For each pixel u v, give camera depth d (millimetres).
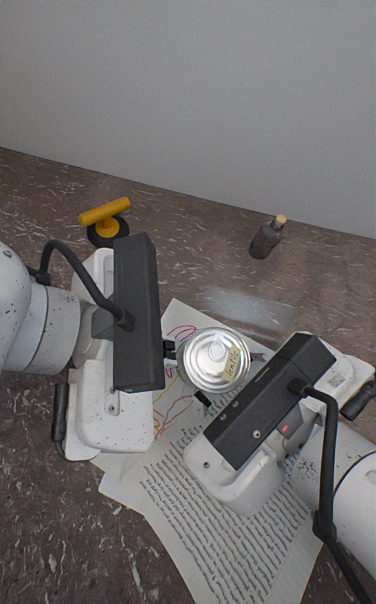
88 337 287
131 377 207
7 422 459
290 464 451
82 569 405
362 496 234
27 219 587
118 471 439
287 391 253
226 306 536
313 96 405
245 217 606
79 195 611
